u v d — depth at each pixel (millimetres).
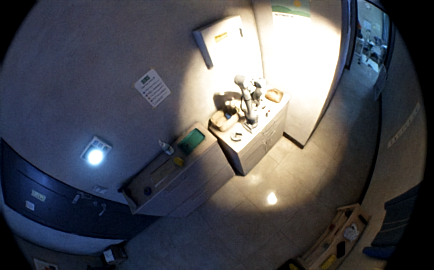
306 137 1347
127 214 1230
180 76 792
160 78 721
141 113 775
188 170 970
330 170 1257
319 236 917
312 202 1181
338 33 360
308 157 1474
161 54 635
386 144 660
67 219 678
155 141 966
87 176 711
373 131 1077
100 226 1046
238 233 1322
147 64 624
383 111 918
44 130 365
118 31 418
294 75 948
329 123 1551
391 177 364
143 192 914
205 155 990
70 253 827
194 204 1461
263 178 1578
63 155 518
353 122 1351
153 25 502
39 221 373
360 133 1217
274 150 1710
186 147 992
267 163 1657
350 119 1398
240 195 1569
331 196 1097
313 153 1469
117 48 471
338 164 1234
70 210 683
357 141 1203
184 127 1067
